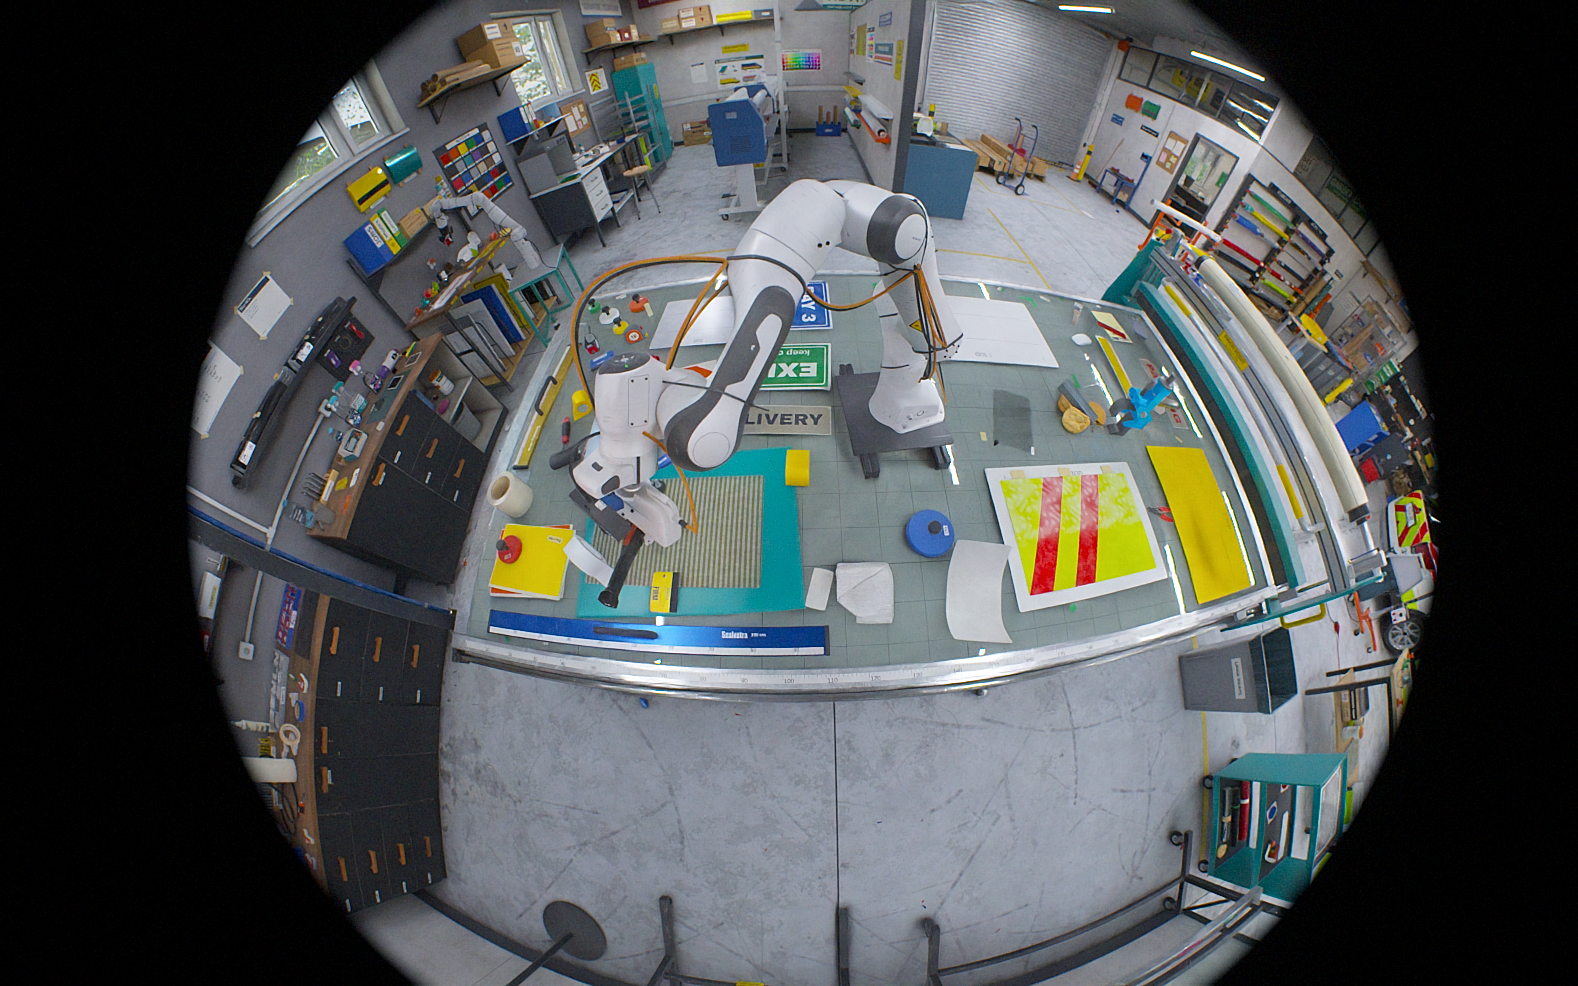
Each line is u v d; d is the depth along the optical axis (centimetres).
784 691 88.5
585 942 90.3
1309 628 140.0
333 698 74.1
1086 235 363.9
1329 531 51.8
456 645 79.8
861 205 41.2
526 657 80.1
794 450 98.0
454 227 180.1
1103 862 107.1
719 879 117.8
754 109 229.5
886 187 315.3
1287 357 66.1
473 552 92.7
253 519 61.4
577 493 51.8
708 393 42.0
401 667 121.1
